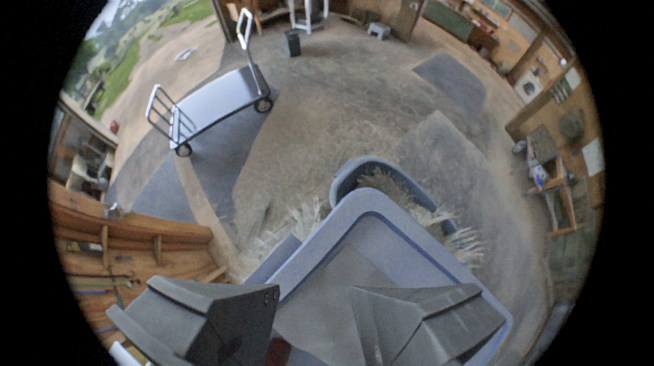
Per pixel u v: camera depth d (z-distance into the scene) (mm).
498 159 1459
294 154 1388
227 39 2090
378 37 2118
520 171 1415
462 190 1310
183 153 1267
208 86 1325
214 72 1838
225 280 963
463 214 1234
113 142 1338
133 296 244
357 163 913
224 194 1261
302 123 1492
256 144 1416
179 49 2436
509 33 1418
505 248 1085
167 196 1227
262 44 2049
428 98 1689
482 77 2136
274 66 1809
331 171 1324
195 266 816
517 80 2216
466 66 2181
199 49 2220
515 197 1288
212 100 1248
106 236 230
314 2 2155
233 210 1221
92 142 880
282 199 1259
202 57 2064
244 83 1306
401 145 1444
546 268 782
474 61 2381
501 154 1490
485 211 1239
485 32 1905
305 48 1962
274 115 1523
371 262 240
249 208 1232
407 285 225
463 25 2280
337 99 1604
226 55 1995
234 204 1237
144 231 473
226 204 1234
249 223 1191
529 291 785
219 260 1077
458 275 216
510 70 2265
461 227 1193
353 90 1657
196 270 796
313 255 234
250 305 50
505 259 1040
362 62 1857
